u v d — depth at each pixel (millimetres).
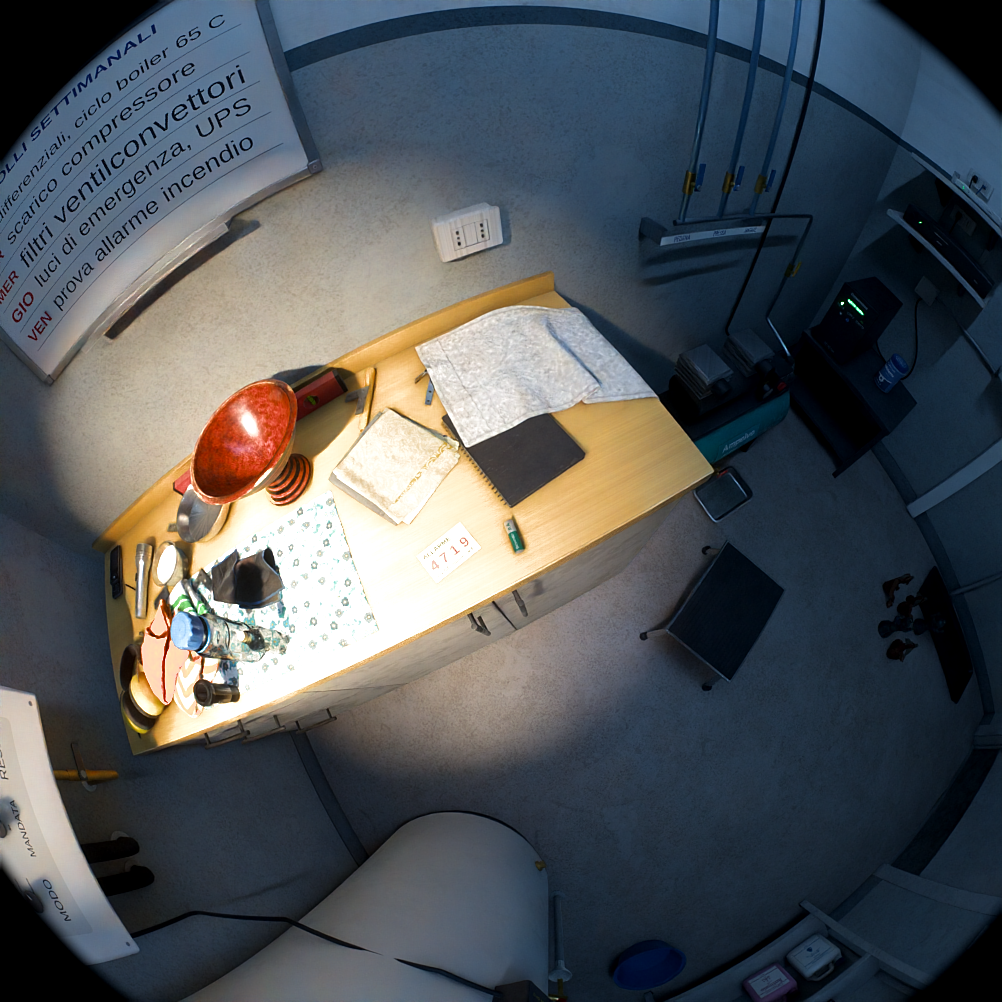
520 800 1158
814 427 1645
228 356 537
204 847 489
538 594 861
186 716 485
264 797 836
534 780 1186
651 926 877
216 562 594
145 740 457
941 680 1067
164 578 548
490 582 560
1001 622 831
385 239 525
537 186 548
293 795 968
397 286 622
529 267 720
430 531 595
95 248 207
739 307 1193
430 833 901
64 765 251
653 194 641
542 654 1360
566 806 1139
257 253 420
